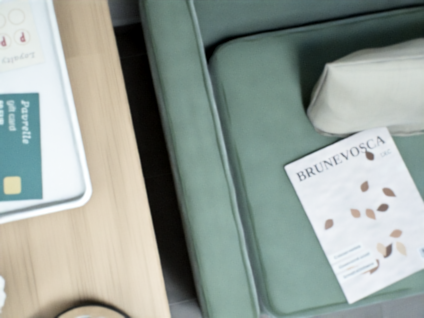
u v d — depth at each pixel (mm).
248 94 1296
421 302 1694
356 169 1279
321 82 1133
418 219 1279
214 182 1120
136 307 551
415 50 1109
